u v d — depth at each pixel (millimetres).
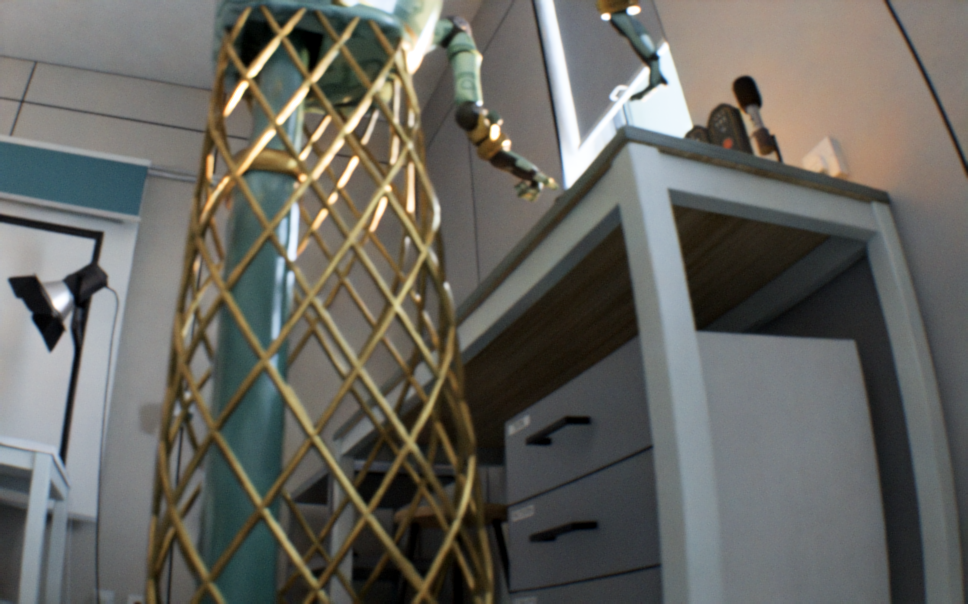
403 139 923
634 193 924
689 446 732
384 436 936
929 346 942
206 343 946
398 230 3844
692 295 1358
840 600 762
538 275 1168
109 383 2955
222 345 794
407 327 769
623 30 1038
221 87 1116
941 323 927
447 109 3713
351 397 3296
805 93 1362
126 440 2919
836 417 933
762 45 1518
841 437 916
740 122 1098
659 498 737
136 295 3285
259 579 655
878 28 1159
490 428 2104
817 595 762
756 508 821
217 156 3798
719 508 810
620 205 953
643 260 878
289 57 1037
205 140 970
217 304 753
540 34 2784
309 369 3318
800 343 991
